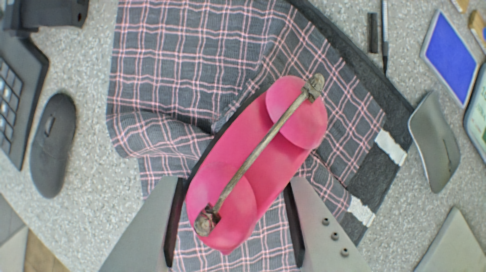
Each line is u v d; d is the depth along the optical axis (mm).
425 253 362
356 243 342
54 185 271
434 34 305
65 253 317
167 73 293
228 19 288
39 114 286
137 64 288
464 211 360
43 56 276
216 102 298
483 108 332
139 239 80
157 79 293
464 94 321
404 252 357
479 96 329
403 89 322
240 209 85
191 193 89
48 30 272
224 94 297
